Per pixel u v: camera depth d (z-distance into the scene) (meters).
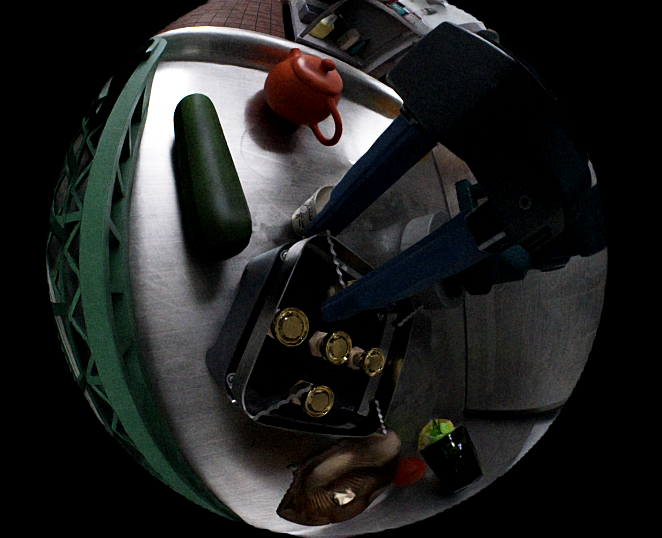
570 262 0.258
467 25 0.784
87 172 0.101
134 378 0.104
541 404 0.261
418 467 0.215
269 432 0.180
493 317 0.396
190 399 0.148
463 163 0.425
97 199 0.067
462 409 0.428
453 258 0.073
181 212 0.171
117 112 0.069
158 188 0.160
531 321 0.329
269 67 0.242
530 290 0.334
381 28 1.403
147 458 0.051
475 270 0.260
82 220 0.061
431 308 0.333
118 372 0.062
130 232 0.142
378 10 1.340
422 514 0.139
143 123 0.137
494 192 0.052
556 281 0.287
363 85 0.313
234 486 0.138
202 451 0.137
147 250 0.150
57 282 0.083
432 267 0.080
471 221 0.065
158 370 0.138
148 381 0.123
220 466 0.141
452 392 0.395
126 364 0.103
